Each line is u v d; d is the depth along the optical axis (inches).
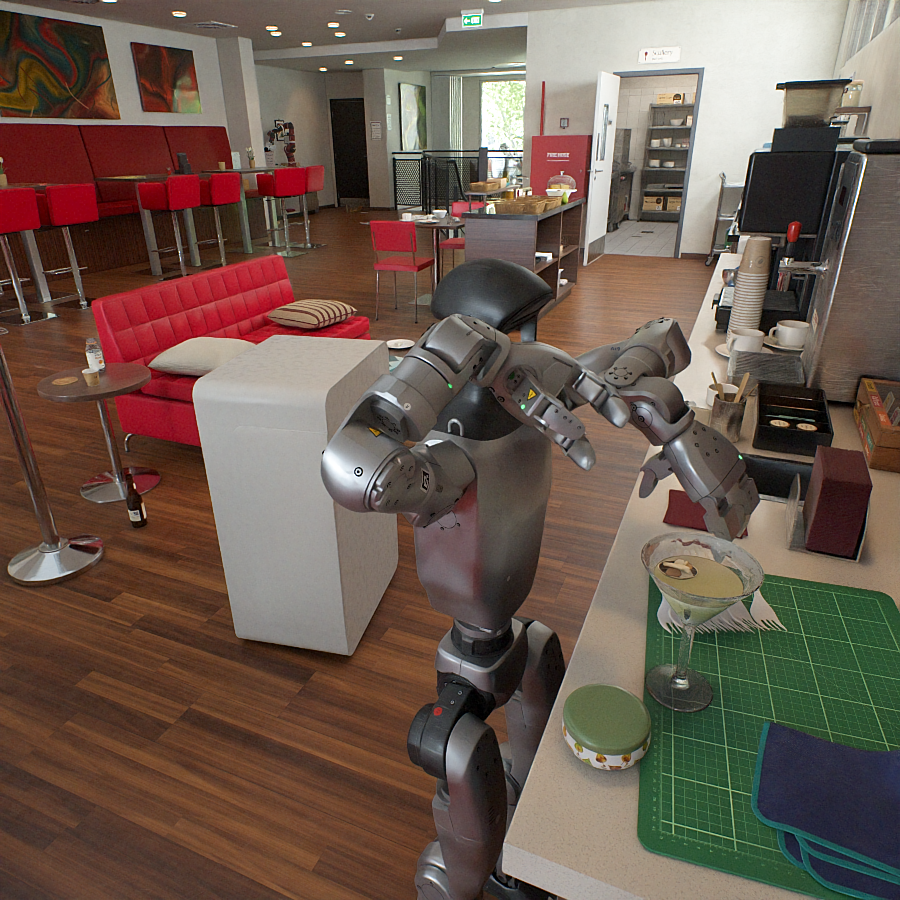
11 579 96.47
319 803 63.70
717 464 29.72
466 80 644.38
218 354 123.55
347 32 375.25
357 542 79.11
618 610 33.85
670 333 34.05
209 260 342.33
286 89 512.82
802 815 23.23
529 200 215.09
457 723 36.85
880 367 55.46
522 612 88.56
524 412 28.30
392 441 23.09
